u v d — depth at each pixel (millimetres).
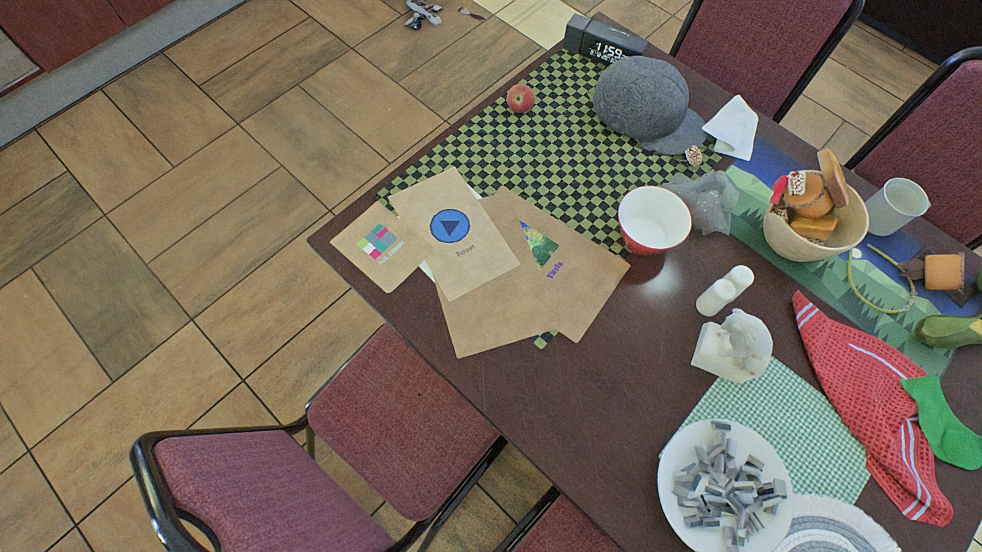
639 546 798
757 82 1424
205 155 2009
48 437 1554
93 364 1653
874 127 2140
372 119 2098
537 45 2294
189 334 1703
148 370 1649
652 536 804
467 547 1457
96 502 1481
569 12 2390
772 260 1012
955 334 895
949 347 919
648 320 956
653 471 845
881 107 2189
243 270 1804
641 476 841
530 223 1035
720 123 1134
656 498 828
